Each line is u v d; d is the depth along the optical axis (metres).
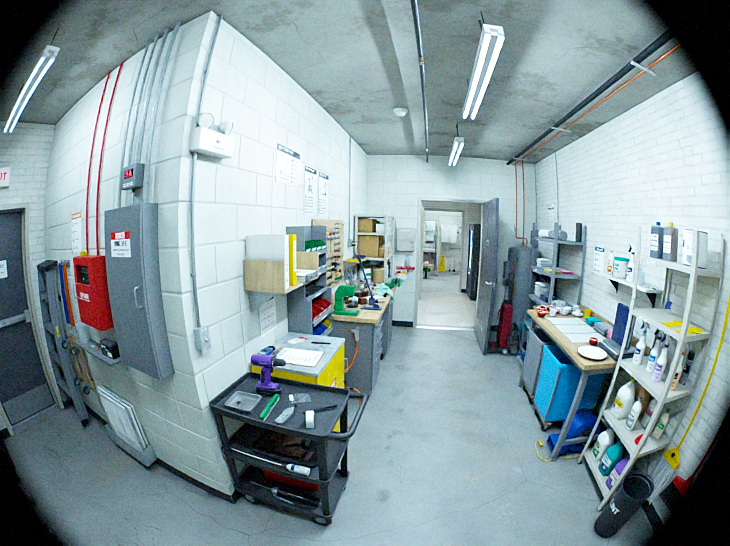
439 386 3.138
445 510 1.426
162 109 1.110
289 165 2.166
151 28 0.934
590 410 1.668
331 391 1.588
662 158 1.129
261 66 1.573
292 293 2.269
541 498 1.308
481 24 1.097
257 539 1.161
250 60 1.443
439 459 1.963
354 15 1.192
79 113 1.342
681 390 0.772
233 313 1.610
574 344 1.850
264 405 1.419
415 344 4.399
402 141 3.948
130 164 1.152
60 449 1.199
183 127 1.085
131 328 1.190
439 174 4.696
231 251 1.570
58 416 1.574
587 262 2.623
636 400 1.236
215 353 1.442
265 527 1.272
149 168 1.122
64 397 1.756
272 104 1.804
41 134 1.360
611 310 2.056
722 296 0.591
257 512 1.390
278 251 1.646
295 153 2.244
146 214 1.105
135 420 1.513
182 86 1.061
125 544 0.734
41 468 0.855
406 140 3.883
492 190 4.521
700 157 0.680
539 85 1.665
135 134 1.171
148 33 0.969
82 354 1.585
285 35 1.369
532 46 1.185
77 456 1.251
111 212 1.130
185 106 1.069
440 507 1.461
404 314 5.188
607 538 0.668
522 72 1.551
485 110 2.448
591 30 0.766
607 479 1.068
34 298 1.573
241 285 1.685
